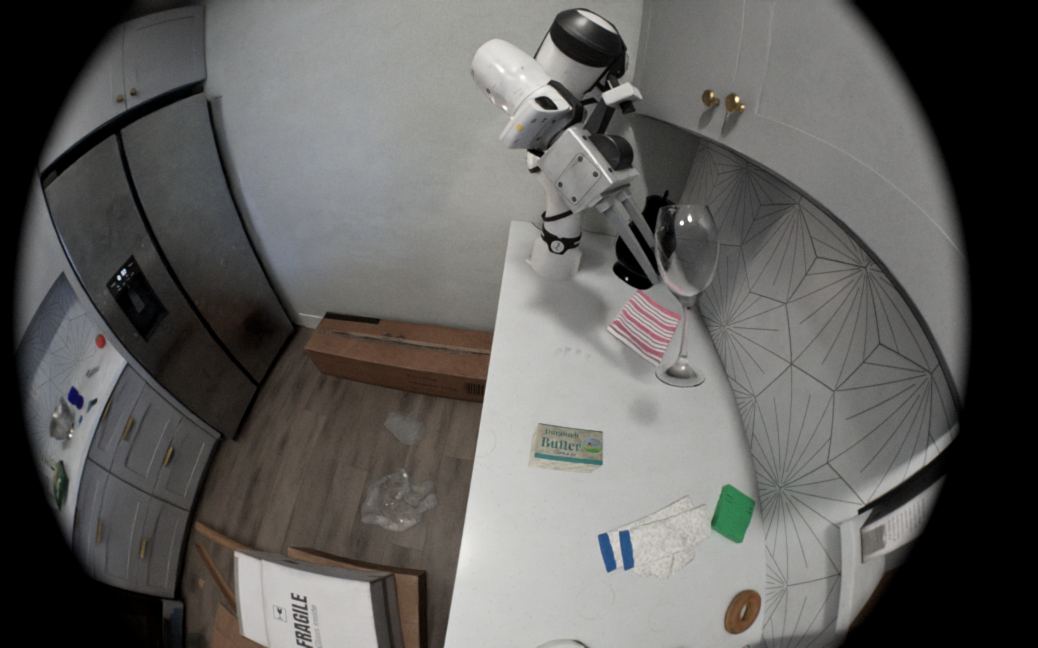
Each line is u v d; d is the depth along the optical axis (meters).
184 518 0.570
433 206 1.068
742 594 0.185
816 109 0.091
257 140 0.818
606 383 0.574
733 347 0.575
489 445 0.473
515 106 0.272
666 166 0.800
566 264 0.786
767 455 0.367
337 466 1.169
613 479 0.426
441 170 0.953
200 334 0.863
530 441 0.481
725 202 0.609
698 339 0.677
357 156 0.918
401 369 1.346
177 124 0.429
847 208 0.094
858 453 0.125
